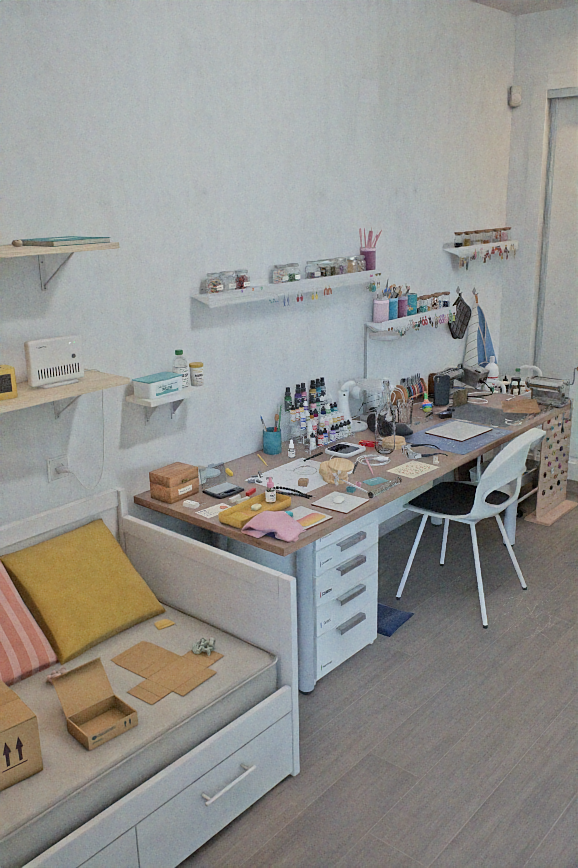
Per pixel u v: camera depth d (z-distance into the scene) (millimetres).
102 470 2817
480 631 3446
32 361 2460
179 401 3076
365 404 3929
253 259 3308
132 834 2094
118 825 2050
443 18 4037
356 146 3689
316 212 3556
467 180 4479
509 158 4794
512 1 4231
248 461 3377
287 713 2536
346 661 3249
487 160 4608
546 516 4590
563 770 2616
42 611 2514
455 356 4716
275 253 3402
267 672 2469
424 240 4253
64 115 2554
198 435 3243
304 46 3320
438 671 3168
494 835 2360
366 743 2765
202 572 2698
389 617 3547
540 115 4606
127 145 2751
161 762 2178
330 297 3734
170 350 3054
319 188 3544
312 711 2942
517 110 4698
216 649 2531
